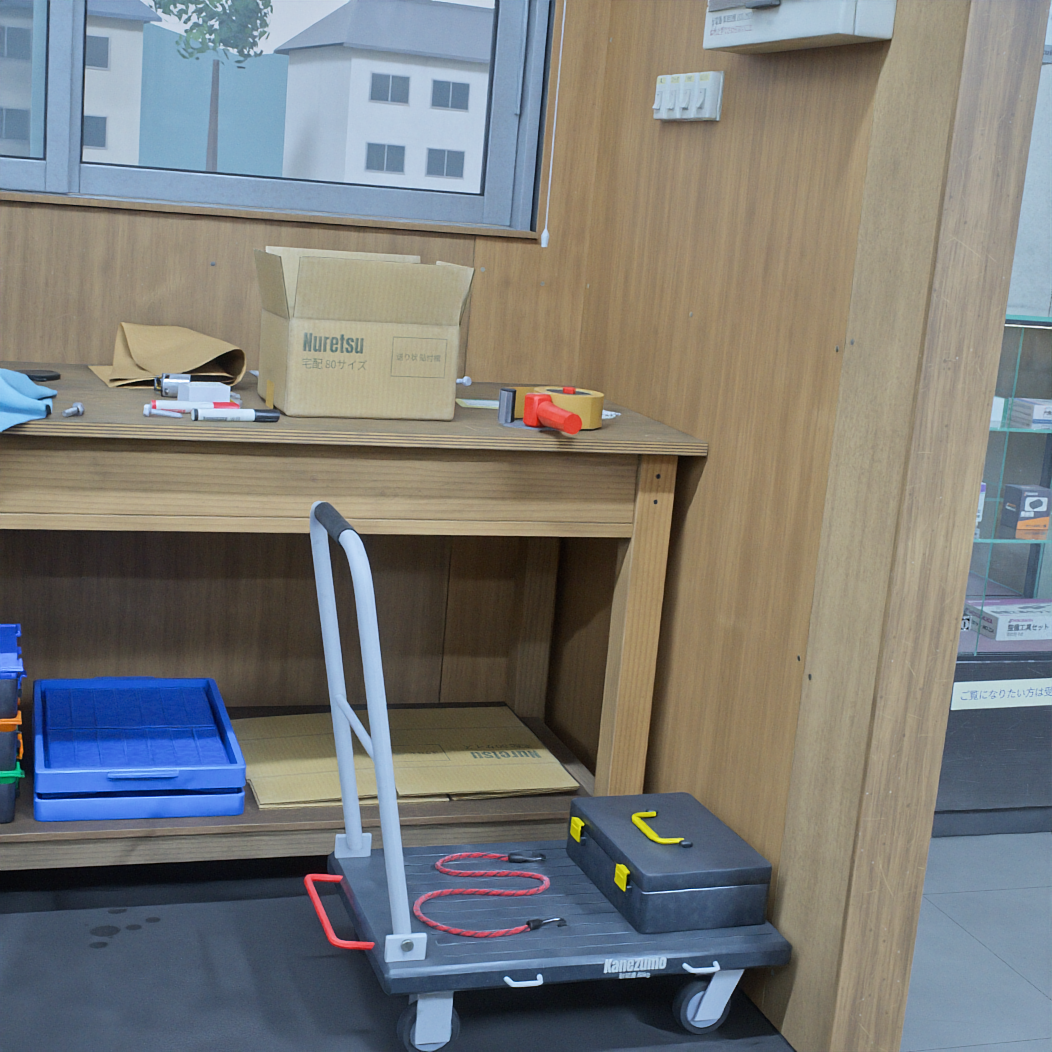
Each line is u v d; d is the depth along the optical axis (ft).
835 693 6.810
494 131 9.632
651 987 7.560
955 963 8.065
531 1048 6.939
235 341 9.182
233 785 7.921
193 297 9.060
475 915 7.037
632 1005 7.379
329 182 9.417
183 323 9.074
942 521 6.395
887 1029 6.858
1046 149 10.469
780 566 7.297
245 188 9.276
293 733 9.058
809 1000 6.975
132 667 9.411
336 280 7.590
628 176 9.104
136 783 7.781
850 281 6.752
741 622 7.660
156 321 9.028
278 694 9.713
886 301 6.480
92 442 7.275
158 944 7.572
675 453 7.981
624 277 9.134
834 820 6.800
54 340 8.887
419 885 7.287
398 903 6.548
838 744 6.779
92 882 8.151
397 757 8.767
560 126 9.476
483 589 9.961
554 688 10.121
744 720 7.612
